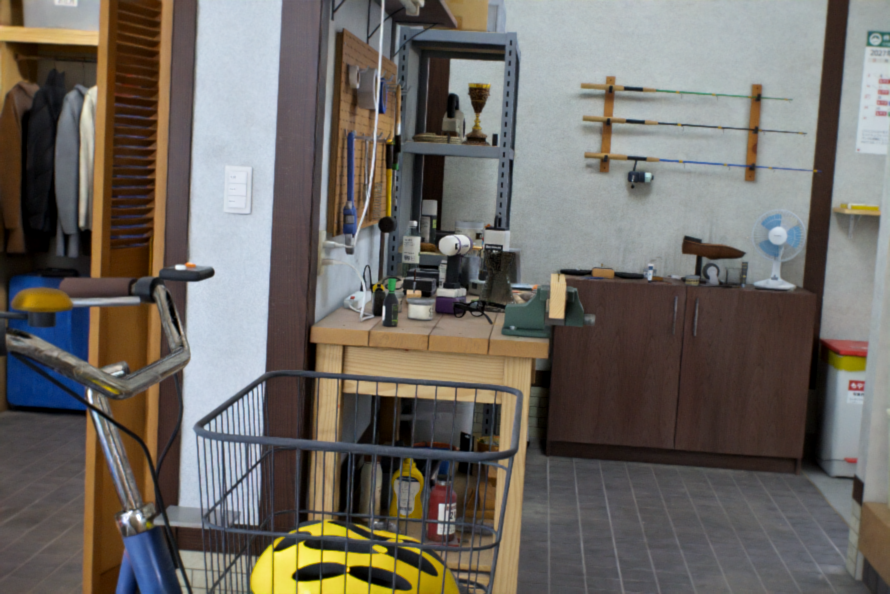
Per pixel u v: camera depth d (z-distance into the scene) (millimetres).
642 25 5954
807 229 5988
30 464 5112
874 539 4030
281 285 3243
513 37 4770
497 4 5115
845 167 5944
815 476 5709
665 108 5984
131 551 1360
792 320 5620
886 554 3886
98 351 3337
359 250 4128
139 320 3547
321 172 3301
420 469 3883
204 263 3259
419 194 5657
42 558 3966
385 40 4419
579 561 4263
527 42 6005
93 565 3404
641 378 5700
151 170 3527
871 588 4097
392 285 3347
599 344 5700
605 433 5739
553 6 5979
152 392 3336
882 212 4198
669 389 5695
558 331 5709
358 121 3763
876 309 4193
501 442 3294
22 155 5915
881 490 4192
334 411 3322
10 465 5072
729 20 5919
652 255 6059
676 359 5679
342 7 3483
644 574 4163
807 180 5965
